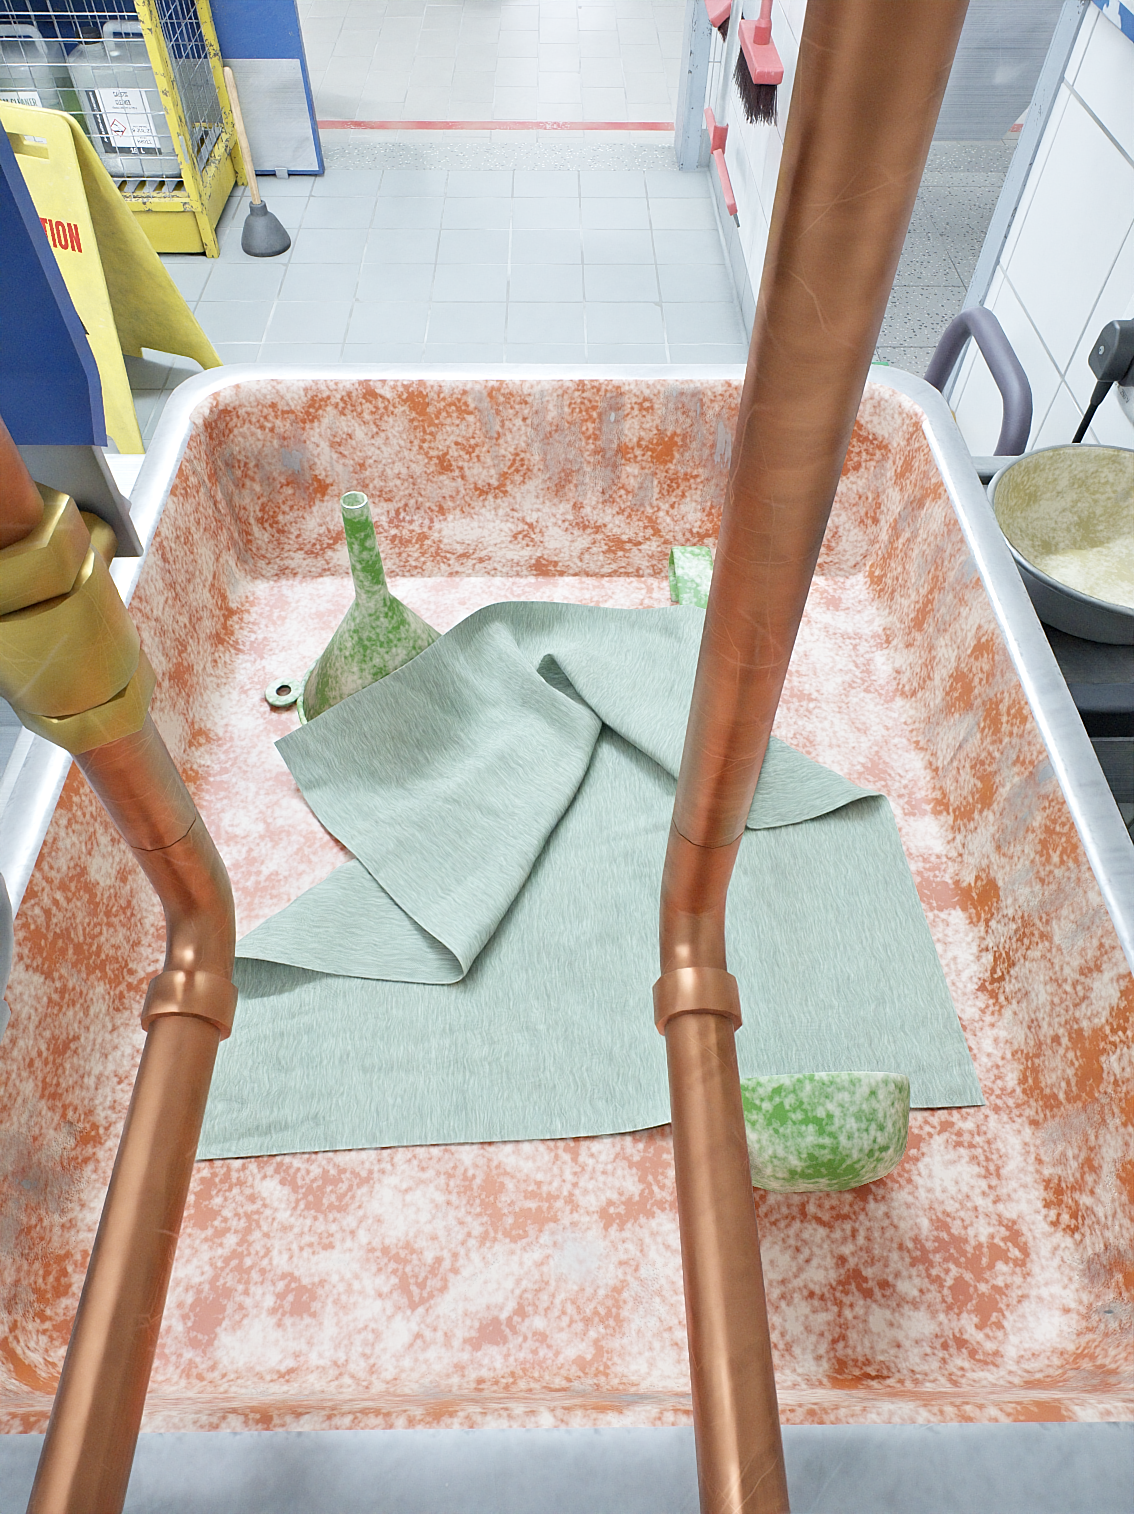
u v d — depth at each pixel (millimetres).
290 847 503
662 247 2801
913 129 122
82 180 1958
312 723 519
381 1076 431
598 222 2889
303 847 503
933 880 493
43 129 1837
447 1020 447
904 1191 406
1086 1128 383
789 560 176
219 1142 414
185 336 2302
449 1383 358
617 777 529
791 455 159
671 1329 375
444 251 2777
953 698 510
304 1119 420
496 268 2722
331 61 3630
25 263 178
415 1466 276
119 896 448
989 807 468
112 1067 427
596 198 2981
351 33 3805
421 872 490
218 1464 276
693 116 2977
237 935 473
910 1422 282
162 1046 260
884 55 115
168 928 279
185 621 535
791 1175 350
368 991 455
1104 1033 378
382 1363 366
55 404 197
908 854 503
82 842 422
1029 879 432
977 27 1847
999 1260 390
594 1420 282
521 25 3872
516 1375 363
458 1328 375
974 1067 437
